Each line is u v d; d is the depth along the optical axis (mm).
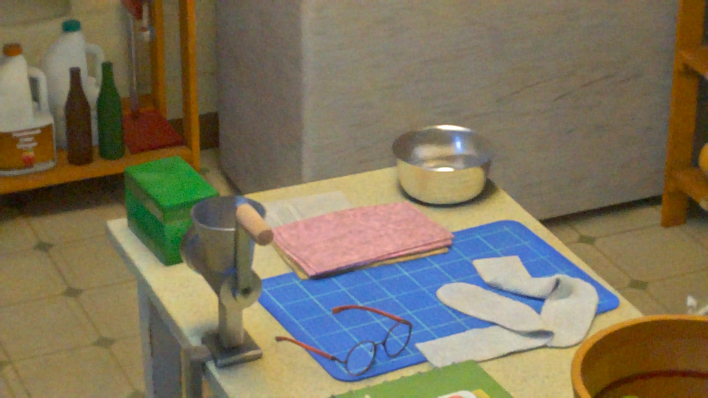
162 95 4801
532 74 4384
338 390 2598
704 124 4645
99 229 4599
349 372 2605
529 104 4415
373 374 2625
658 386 2418
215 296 2816
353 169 4297
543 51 4370
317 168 4259
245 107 4542
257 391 2594
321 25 4115
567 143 4504
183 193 2881
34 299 4308
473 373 2593
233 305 2593
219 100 4708
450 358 2657
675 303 4306
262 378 2623
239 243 2538
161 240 2880
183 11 4497
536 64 4377
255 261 2908
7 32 4632
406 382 2573
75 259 4470
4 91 4424
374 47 4189
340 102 4212
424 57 4251
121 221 3018
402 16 4185
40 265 4444
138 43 4783
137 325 4212
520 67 4363
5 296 4319
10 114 4437
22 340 4154
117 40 4757
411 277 2859
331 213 2988
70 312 4259
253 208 2610
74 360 4085
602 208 4706
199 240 2660
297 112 4234
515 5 4289
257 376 2627
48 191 4771
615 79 4483
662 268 4446
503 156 4446
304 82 4174
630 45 4460
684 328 2396
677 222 4624
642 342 2397
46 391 3979
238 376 2627
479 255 2919
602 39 4422
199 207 2600
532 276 2864
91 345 4138
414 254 2912
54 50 4581
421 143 3147
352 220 2989
